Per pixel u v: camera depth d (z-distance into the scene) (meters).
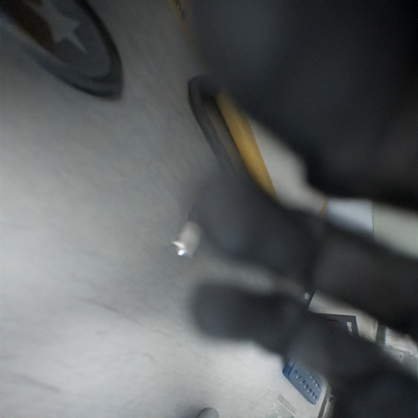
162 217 0.107
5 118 0.061
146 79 0.093
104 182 0.085
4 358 0.067
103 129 0.082
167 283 0.113
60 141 0.072
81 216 0.080
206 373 0.144
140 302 0.102
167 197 0.108
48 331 0.075
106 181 0.085
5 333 0.067
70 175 0.076
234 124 0.131
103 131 0.082
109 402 0.095
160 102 0.099
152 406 0.113
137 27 0.087
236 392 0.175
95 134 0.080
